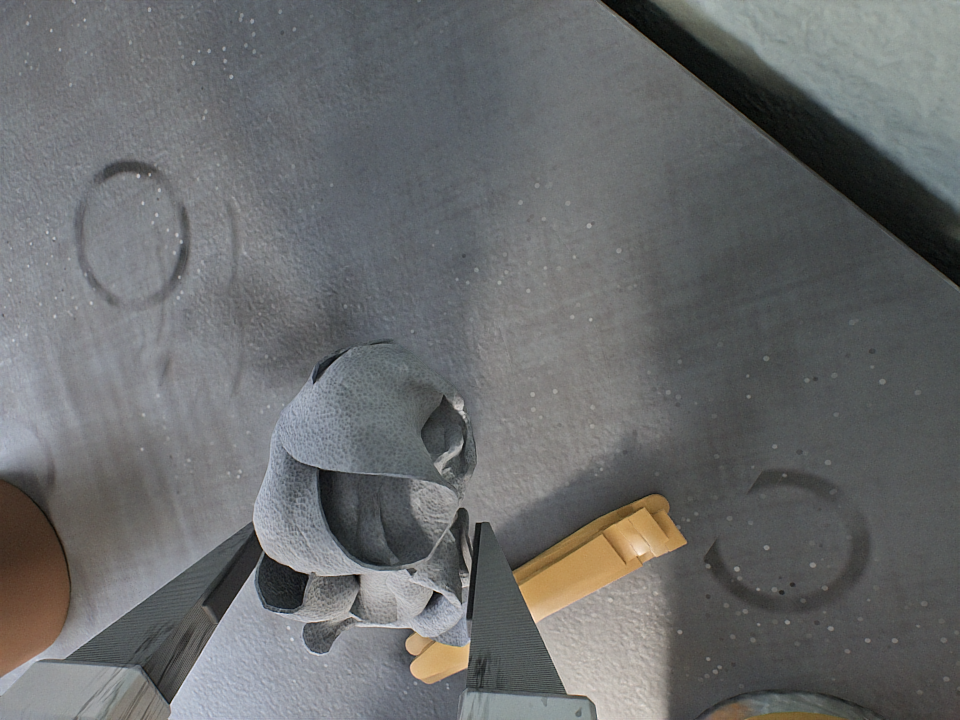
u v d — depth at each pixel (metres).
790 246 0.144
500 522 0.177
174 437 0.213
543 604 0.161
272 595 0.117
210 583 0.113
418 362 0.123
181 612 0.105
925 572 0.144
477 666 0.088
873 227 0.138
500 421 0.173
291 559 0.110
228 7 0.184
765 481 0.152
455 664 0.172
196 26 0.189
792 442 0.149
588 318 0.161
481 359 0.173
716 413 0.154
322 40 0.176
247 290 0.195
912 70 0.115
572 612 0.173
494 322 0.170
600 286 0.159
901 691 0.148
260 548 0.131
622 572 0.156
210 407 0.206
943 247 0.154
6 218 0.226
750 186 0.145
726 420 0.154
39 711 0.083
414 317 0.178
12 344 0.233
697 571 0.161
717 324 0.151
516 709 0.079
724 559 0.158
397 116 0.171
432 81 0.167
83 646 0.097
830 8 0.118
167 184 0.200
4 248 0.228
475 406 0.175
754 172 0.144
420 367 0.120
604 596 0.170
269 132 0.185
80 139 0.210
